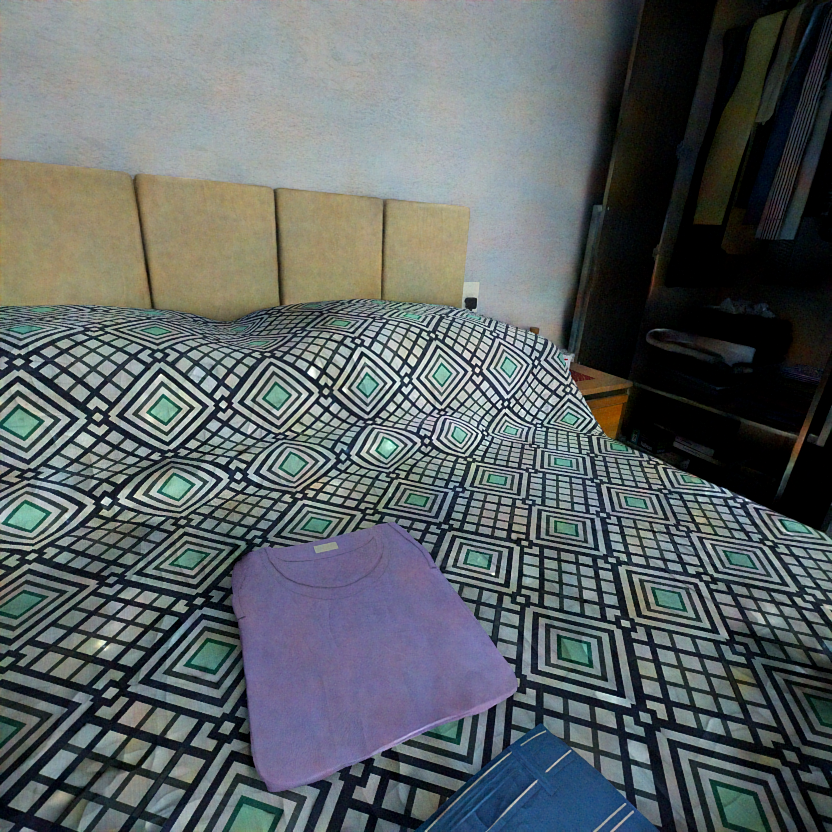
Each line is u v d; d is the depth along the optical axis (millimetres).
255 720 386
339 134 1186
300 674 428
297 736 375
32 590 515
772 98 1545
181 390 695
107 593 518
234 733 385
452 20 1234
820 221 1655
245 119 1074
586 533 677
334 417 819
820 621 542
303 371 776
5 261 885
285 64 1078
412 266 1319
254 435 754
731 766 384
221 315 1108
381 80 1194
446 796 351
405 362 876
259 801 341
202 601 515
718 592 577
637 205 1712
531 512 720
